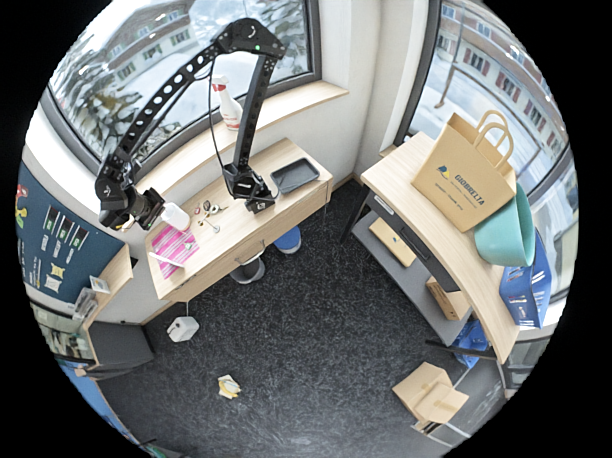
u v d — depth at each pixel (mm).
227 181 459
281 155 729
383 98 827
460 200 416
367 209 1494
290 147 747
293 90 778
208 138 651
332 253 1352
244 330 1126
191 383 859
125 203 239
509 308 252
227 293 1269
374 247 1024
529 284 146
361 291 1193
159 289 502
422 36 401
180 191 623
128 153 208
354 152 1329
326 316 1138
